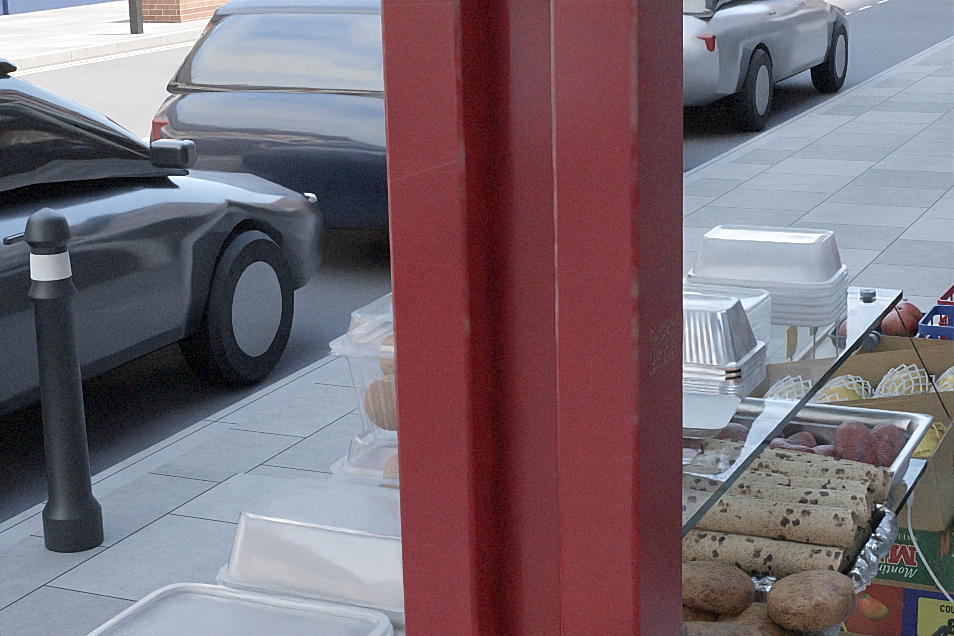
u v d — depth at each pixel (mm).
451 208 660
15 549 5114
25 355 5761
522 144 668
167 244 6467
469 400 677
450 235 663
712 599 1609
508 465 703
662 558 689
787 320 1997
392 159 666
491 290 686
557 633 712
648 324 651
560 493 669
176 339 6607
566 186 639
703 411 1652
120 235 6236
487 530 700
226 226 6844
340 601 1143
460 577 696
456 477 686
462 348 672
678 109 664
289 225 7305
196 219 6669
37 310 4948
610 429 654
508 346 691
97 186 6392
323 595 1153
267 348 7146
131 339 6315
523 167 670
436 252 667
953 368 2793
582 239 641
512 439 700
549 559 705
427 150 659
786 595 1580
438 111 653
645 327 648
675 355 683
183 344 6872
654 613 685
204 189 6870
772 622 1604
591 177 634
